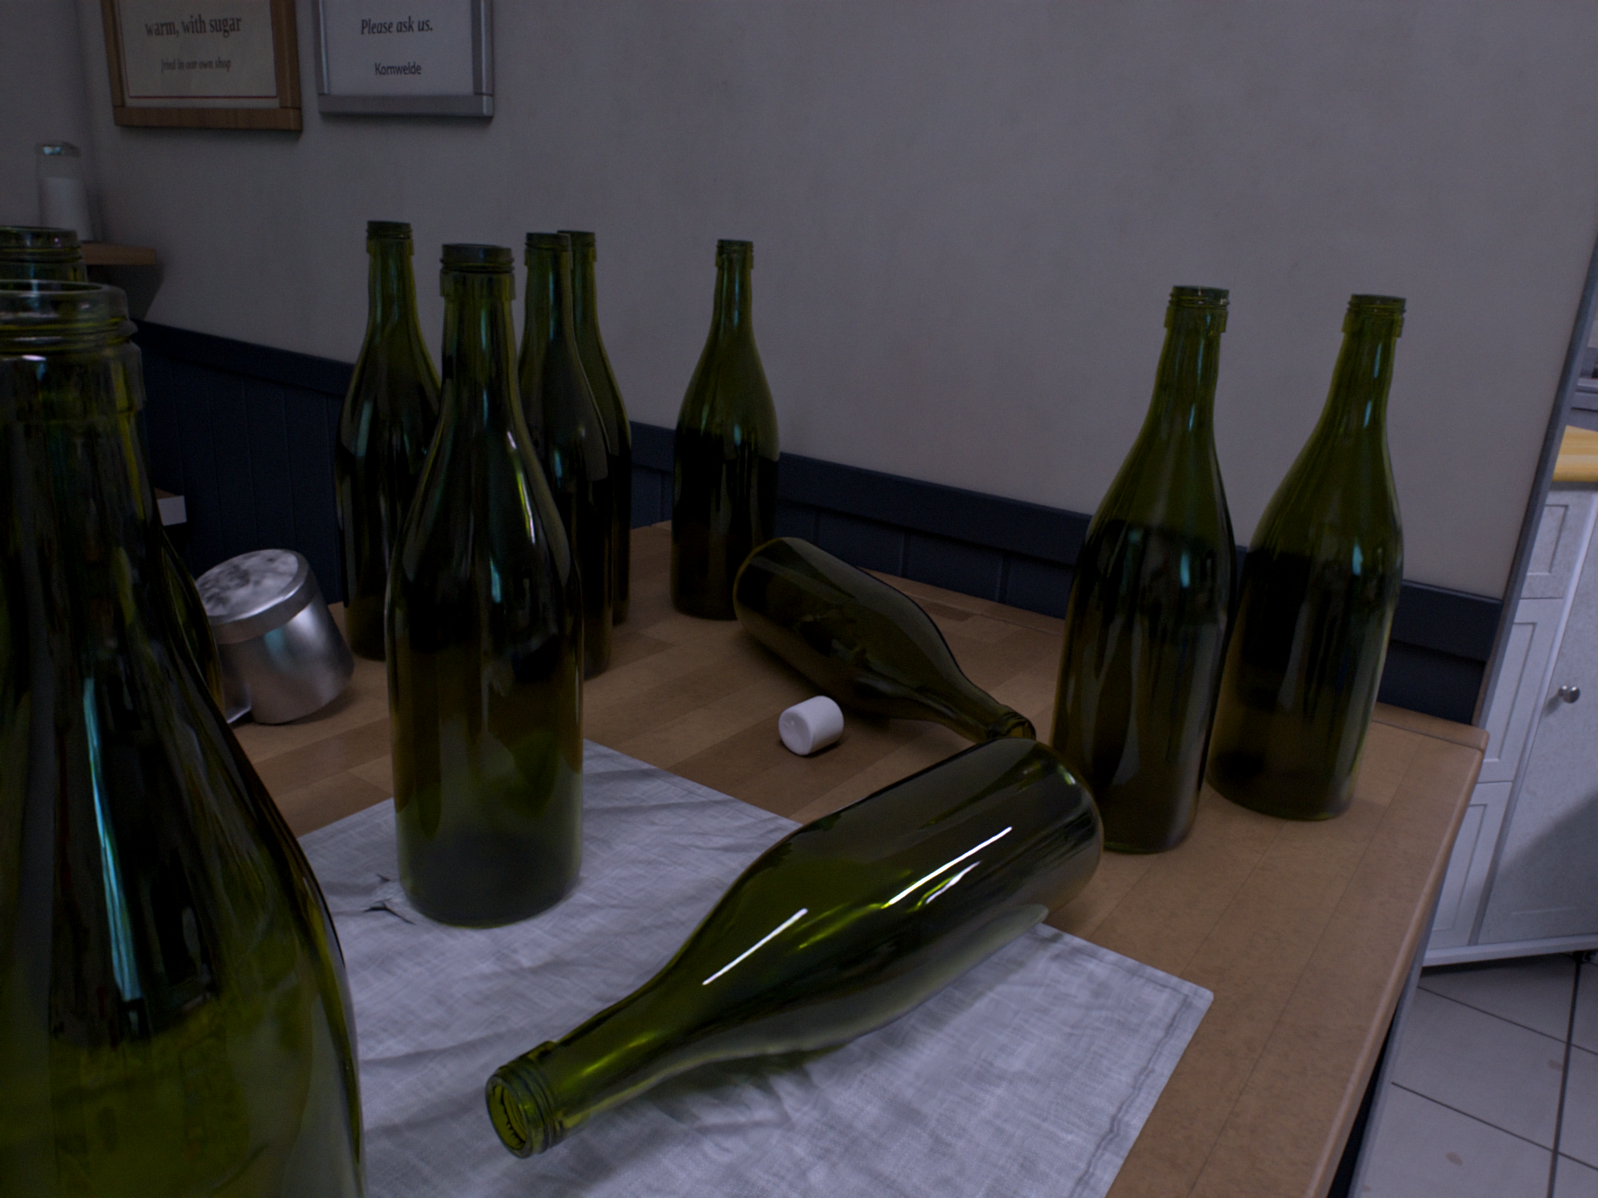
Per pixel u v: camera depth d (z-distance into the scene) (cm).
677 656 81.9
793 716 67.5
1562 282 71.4
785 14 98.8
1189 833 62.2
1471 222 73.4
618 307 117.3
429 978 46.3
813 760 67.6
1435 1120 172.5
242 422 163.6
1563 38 68.8
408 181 131.7
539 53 116.0
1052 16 85.8
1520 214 71.9
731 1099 41.3
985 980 48.7
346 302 143.4
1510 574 76.1
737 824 59.8
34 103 164.1
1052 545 94.3
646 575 99.3
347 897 51.3
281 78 138.5
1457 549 77.9
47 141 158.0
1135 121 84.0
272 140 145.0
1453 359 75.7
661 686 76.6
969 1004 47.2
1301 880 58.3
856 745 69.9
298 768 62.7
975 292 94.2
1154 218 84.7
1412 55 73.3
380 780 62.0
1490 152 72.1
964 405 97.0
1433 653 80.3
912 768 67.4
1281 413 82.6
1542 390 73.2
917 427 100.1
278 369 153.9
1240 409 84.1
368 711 70.1
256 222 150.8
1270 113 78.8
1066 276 89.5
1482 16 70.8
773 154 102.6
